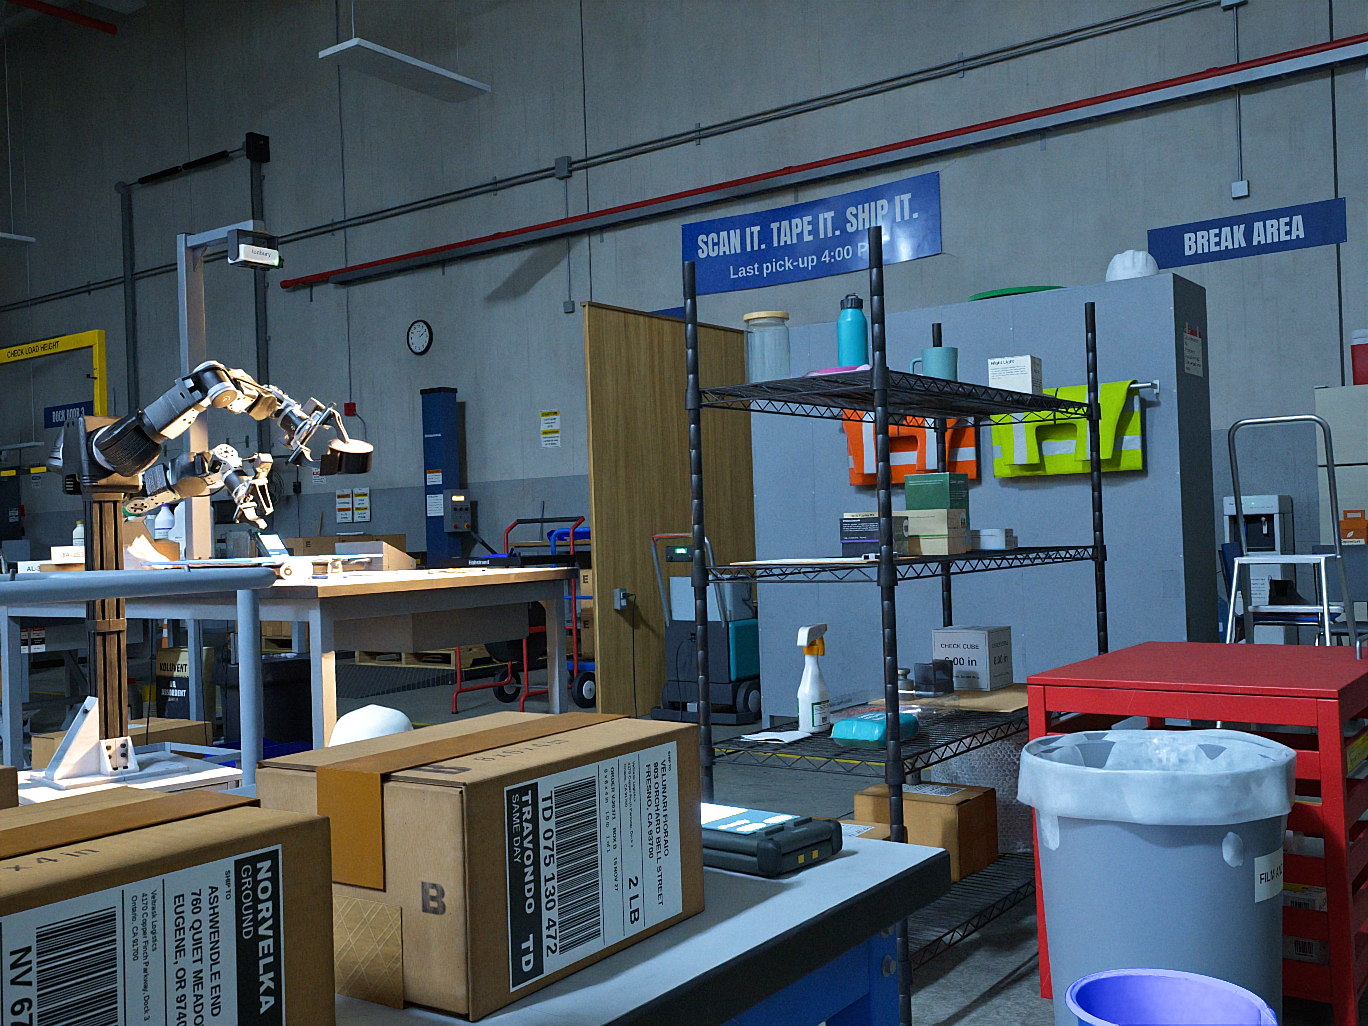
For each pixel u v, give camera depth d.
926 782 3.125
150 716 5.303
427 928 0.643
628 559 6.693
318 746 3.009
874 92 10.076
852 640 5.529
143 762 2.899
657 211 11.173
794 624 5.699
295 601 3.057
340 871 0.675
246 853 0.535
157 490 3.098
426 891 0.643
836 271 10.301
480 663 9.082
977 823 2.947
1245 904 2.046
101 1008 0.484
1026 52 9.354
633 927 0.736
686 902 0.781
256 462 3.145
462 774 0.654
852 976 0.876
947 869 0.926
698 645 2.621
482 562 6.912
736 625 6.387
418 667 8.949
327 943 0.567
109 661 2.797
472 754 0.714
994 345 5.141
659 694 6.863
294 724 4.831
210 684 5.182
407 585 3.178
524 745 0.737
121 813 0.584
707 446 7.302
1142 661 2.811
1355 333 7.733
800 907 0.801
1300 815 2.325
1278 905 2.104
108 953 0.486
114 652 2.804
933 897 0.907
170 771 2.798
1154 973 1.971
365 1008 0.656
